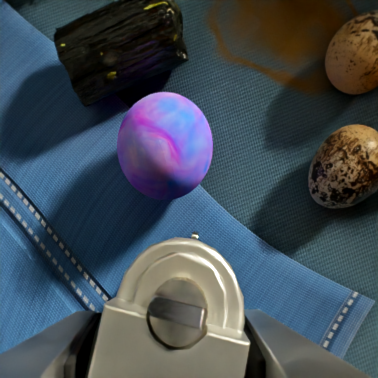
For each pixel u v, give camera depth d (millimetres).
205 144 130
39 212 157
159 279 92
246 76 166
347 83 148
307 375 69
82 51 140
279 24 169
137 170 127
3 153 160
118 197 156
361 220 157
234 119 164
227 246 153
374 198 159
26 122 161
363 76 143
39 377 68
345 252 156
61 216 156
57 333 92
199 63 167
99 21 143
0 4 168
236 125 163
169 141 123
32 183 158
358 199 140
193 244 96
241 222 158
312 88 164
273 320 104
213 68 167
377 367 149
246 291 151
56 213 157
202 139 129
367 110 164
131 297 94
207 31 169
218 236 154
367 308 149
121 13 143
